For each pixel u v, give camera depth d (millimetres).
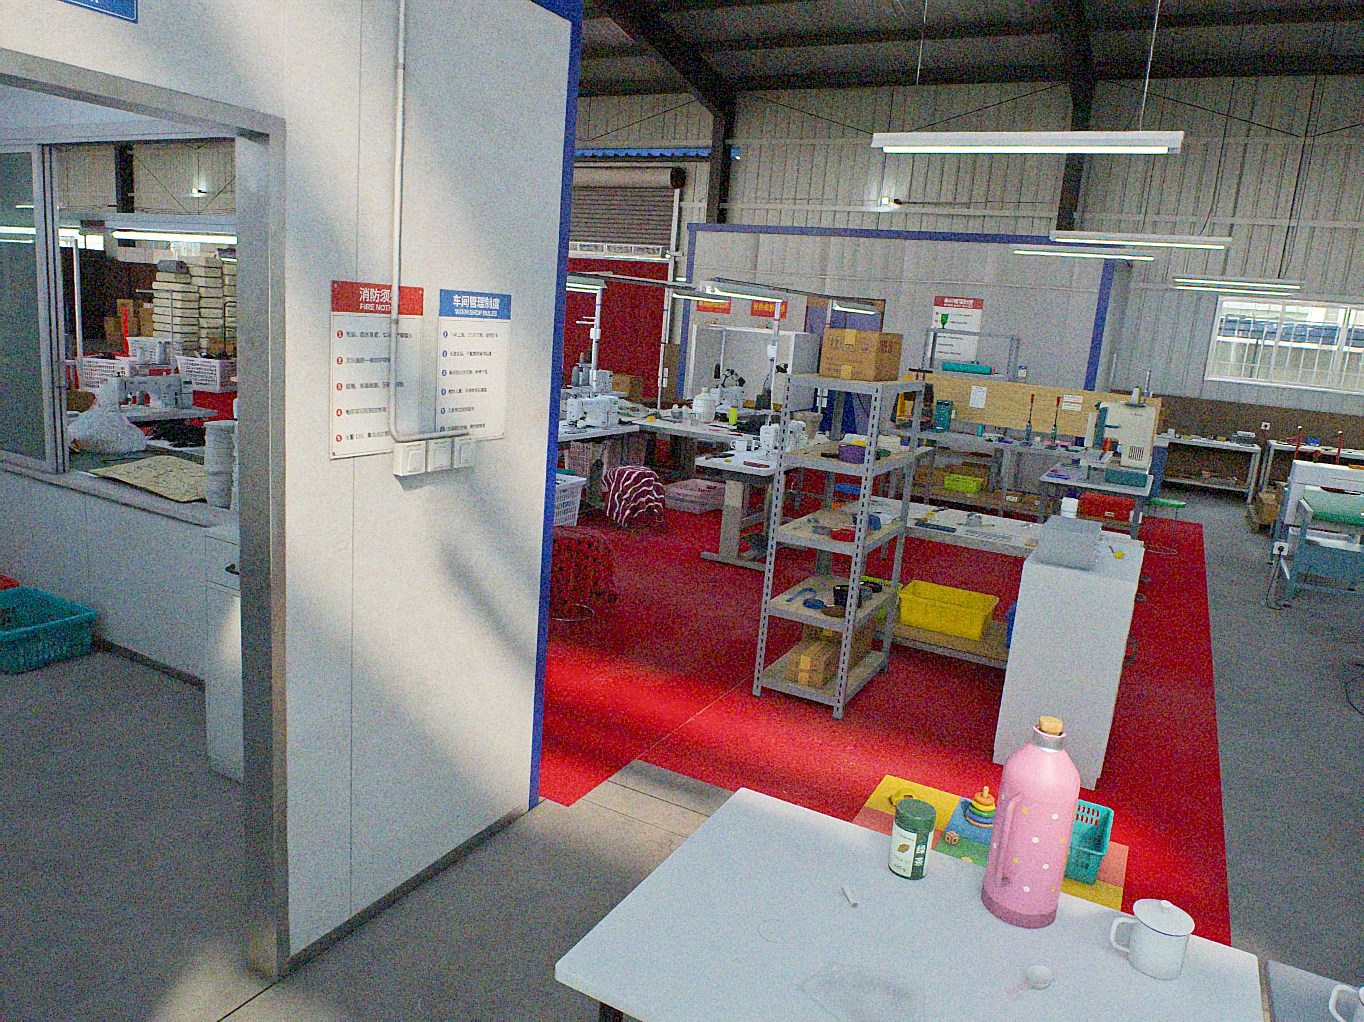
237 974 2374
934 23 11797
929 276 10956
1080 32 11139
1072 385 10379
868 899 1688
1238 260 11895
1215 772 3998
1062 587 3700
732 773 3659
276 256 2012
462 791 2919
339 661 2376
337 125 2099
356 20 2095
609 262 16198
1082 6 10554
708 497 9113
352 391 2264
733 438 7703
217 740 3294
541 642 3163
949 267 10834
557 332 2953
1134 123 12224
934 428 9479
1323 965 2753
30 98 4031
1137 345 12591
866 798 3548
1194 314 12212
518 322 2782
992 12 11258
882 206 13960
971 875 1788
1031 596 3762
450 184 2441
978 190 13281
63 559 4401
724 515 6679
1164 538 8963
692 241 12339
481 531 2792
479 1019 2299
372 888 2624
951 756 3959
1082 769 3758
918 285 11031
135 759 3376
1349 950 2833
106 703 3789
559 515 6634
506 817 3154
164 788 3204
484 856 2980
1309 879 3216
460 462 2604
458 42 2379
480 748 2965
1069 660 3725
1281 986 1530
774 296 7082
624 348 16289
